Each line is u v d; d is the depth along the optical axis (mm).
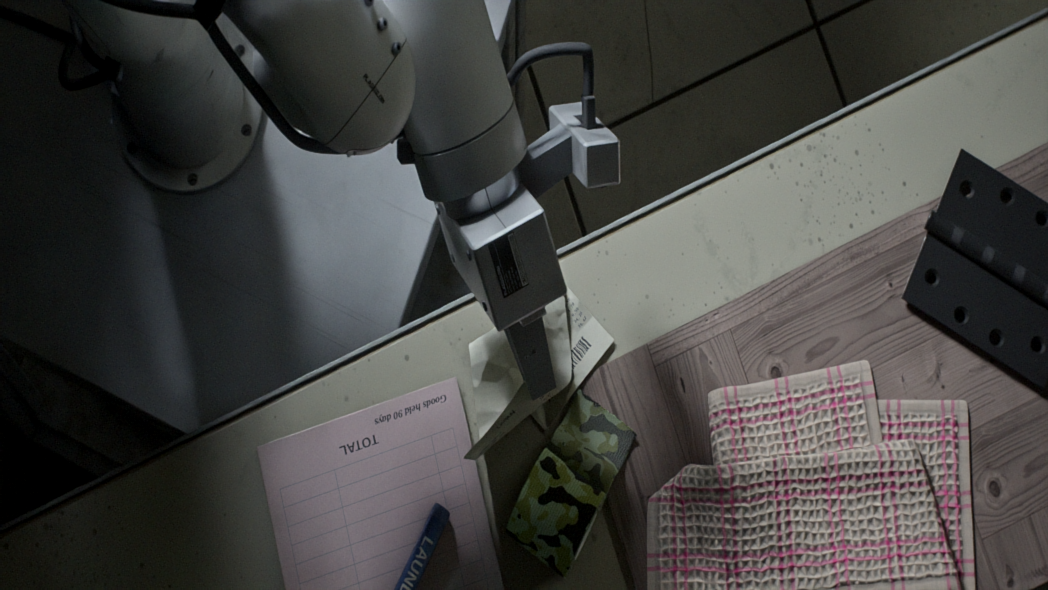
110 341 1823
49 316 1827
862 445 1603
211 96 1744
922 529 1577
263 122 1858
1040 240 1630
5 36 1872
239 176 1849
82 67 1867
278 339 1823
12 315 1828
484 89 1466
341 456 1601
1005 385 1616
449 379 1611
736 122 2597
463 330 1627
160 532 1600
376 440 1603
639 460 1606
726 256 1637
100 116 1859
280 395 1623
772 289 1629
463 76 1456
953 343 1621
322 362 1820
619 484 1603
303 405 1617
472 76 1459
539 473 1553
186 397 1815
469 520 1593
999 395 1614
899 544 1577
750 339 1622
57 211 1844
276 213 1843
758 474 1568
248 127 1852
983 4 2623
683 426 1611
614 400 1614
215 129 1797
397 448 1602
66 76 1744
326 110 1373
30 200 1846
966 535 1593
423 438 1604
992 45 1670
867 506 1583
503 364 1616
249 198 1846
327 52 1362
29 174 1850
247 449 1611
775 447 1602
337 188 1847
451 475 1599
